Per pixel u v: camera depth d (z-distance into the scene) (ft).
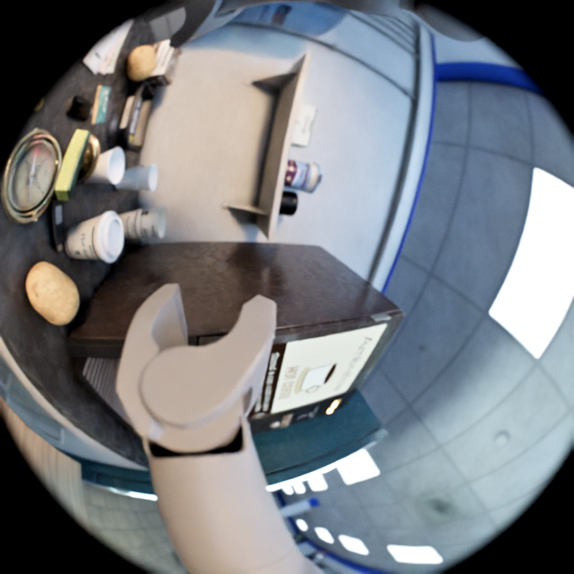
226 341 0.344
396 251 3.521
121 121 0.672
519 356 2.172
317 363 1.243
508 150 1.698
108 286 0.945
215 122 1.451
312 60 1.216
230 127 1.547
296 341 1.031
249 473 0.210
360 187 2.515
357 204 2.657
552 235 1.289
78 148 0.246
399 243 3.436
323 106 1.686
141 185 1.092
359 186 2.501
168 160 1.489
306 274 1.644
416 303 5.225
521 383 1.940
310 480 12.162
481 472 1.890
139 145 1.059
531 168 1.294
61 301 0.387
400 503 4.007
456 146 3.072
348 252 3.084
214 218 2.069
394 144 2.254
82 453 0.579
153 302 0.379
